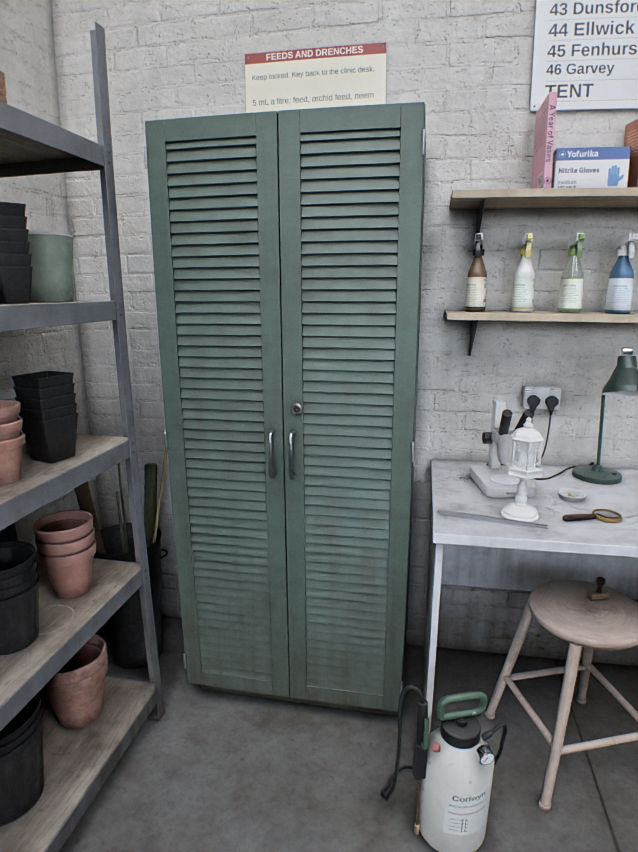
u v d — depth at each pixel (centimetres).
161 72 174.8
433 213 170.6
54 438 126.3
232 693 184.3
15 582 115.4
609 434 177.3
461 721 125.9
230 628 169.4
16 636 118.8
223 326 145.9
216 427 153.1
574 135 157.7
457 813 123.7
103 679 155.6
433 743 125.6
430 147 165.9
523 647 202.2
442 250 172.9
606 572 186.0
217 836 133.6
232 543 161.5
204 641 172.5
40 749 128.8
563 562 188.0
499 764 154.8
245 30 167.0
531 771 152.1
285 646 166.9
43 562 136.9
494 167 164.0
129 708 161.2
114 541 202.3
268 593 164.1
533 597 153.3
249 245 139.2
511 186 164.5
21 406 125.4
